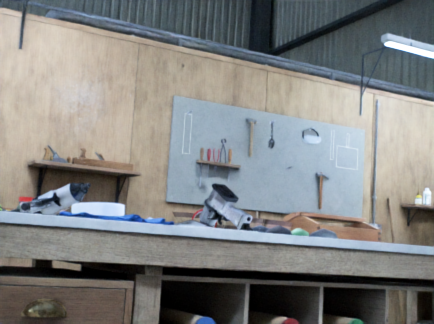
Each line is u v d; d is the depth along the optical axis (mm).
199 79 5524
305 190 5912
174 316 1832
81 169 4829
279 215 5783
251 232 1723
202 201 5421
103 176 5063
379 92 6438
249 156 5638
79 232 1518
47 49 4941
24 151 4800
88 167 4767
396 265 1955
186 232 1636
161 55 5378
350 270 1874
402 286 2027
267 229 2395
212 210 2222
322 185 5968
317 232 2317
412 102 6637
